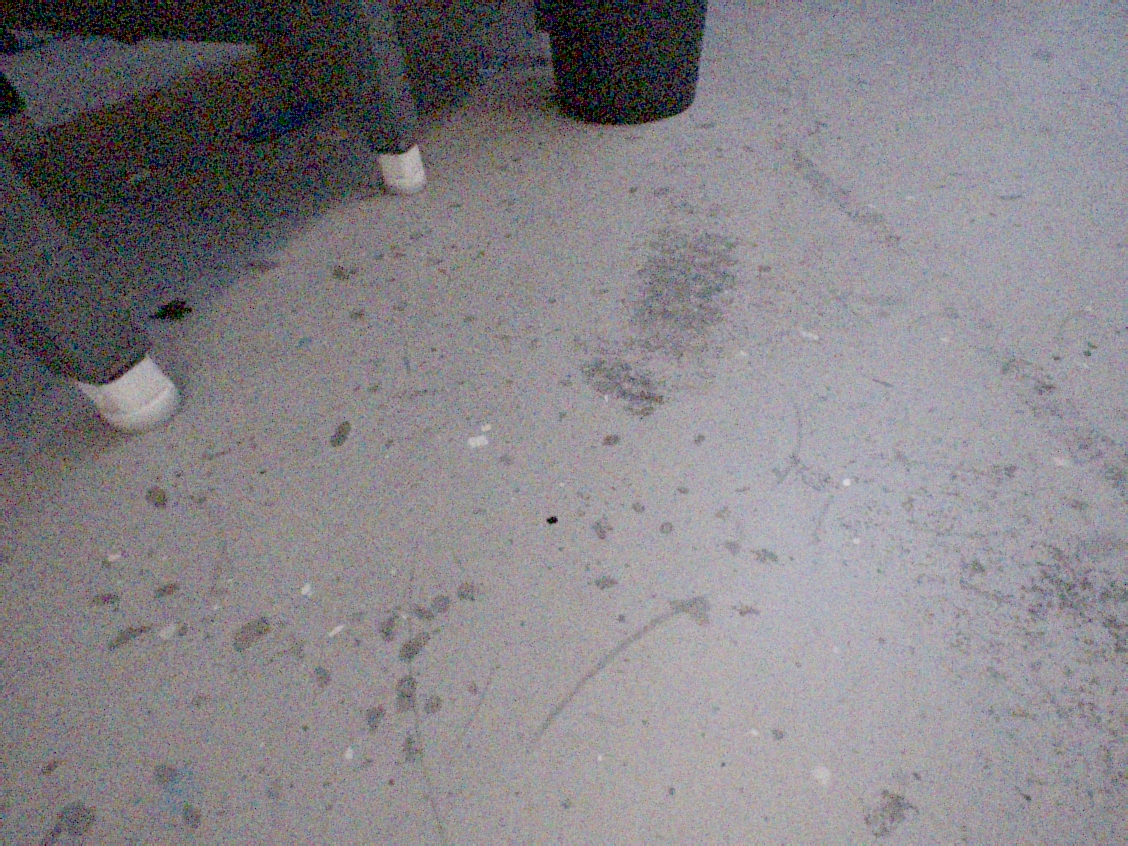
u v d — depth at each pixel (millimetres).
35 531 480
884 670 364
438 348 619
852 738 339
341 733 357
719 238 743
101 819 334
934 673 361
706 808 319
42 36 1791
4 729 373
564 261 726
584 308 653
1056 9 1353
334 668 386
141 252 811
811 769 329
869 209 774
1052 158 843
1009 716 343
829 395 536
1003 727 339
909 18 1407
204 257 791
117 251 817
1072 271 648
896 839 306
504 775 336
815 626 387
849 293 645
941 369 551
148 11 804
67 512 492
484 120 1100
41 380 621
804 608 396
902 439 494
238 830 325
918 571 409
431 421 543
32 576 450
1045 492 449
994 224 728
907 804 315
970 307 615
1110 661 362
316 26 743
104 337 494
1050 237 699
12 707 382
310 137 1094
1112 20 1259
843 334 596
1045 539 421
